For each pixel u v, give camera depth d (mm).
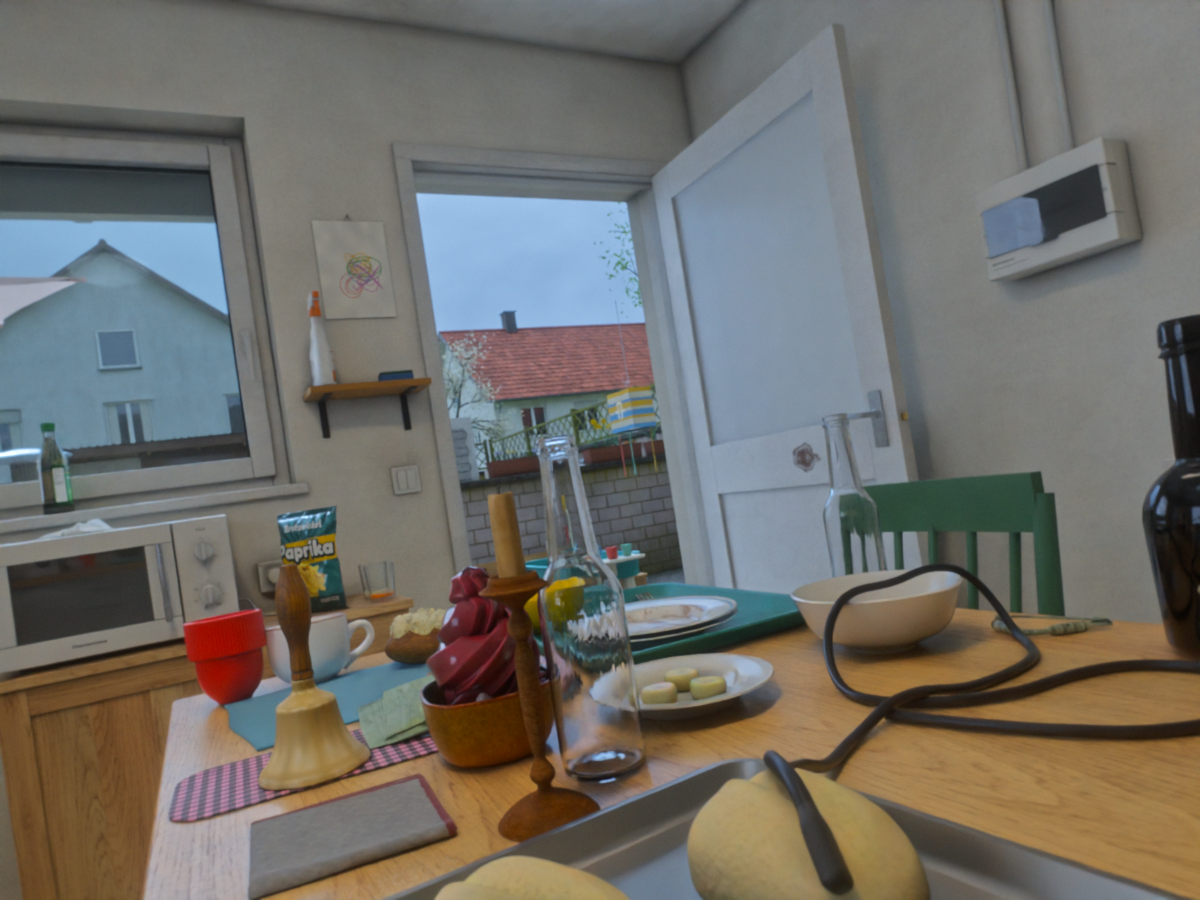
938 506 1107
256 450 2210
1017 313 1889
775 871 273
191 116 2132
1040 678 542
